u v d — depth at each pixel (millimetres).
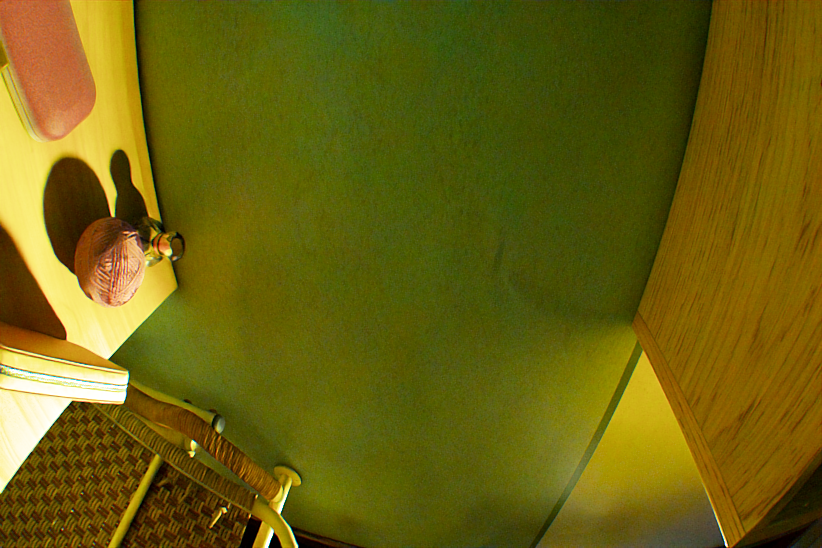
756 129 146
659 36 198
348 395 395
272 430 457
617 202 259
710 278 192
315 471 490
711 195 194
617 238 273
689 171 222
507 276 302
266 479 424
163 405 383
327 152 272
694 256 213
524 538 519
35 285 163
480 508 480
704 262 200
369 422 413
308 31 231
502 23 215
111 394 172
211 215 312
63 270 192
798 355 109
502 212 277
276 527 388
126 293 224
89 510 266
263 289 343
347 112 256
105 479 305
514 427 387
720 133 182
